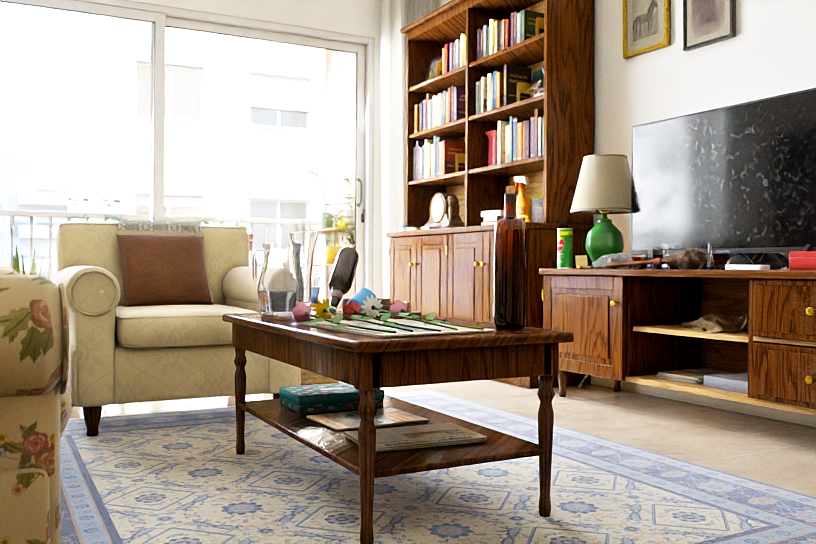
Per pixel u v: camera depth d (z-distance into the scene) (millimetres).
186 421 2898
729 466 2301
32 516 1056
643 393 3630
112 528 1710
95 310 2591
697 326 3023
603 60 3881
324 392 2291
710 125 3017
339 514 1823
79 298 2567
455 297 4288
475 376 1702
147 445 2506
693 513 1837
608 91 3851
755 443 2604
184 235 3301
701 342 3315
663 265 3078
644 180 3324
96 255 3167
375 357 1588
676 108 3468
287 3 4969
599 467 2263
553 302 3507
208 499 1932
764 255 2970
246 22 4851
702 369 3170
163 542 1627
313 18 5053
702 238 3052
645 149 3319
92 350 2589
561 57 3822
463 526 1743
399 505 1895
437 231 4437
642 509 1868
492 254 3975
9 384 1040
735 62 3191
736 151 2912
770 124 2783
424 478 2139
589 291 3297
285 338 1985
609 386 3830
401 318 2124
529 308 3744
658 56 3561
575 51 3863
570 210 3553
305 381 3435
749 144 2861
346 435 1917
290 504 1897
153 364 2694
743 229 2885
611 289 3176
